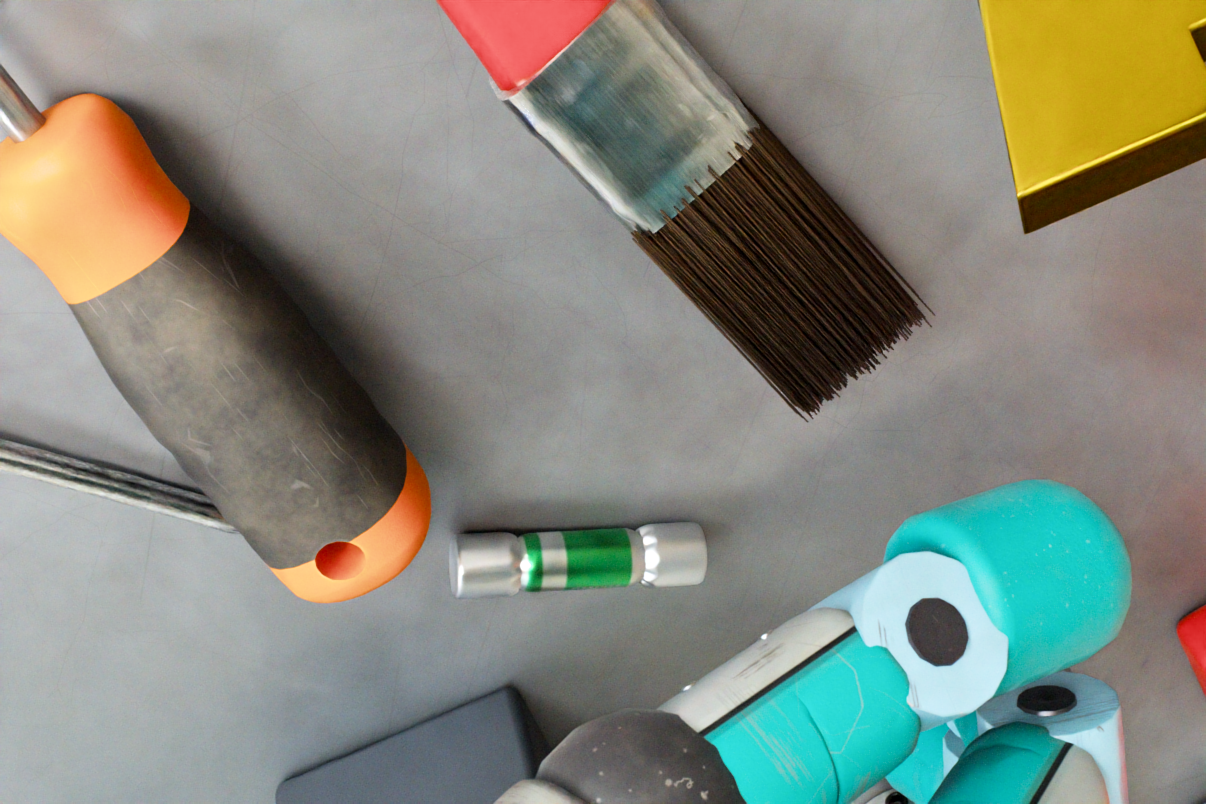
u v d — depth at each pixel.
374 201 0.282
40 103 0.259
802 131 0.293
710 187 0.278
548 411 0.317
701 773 0.170
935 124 0.299
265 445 0.269
